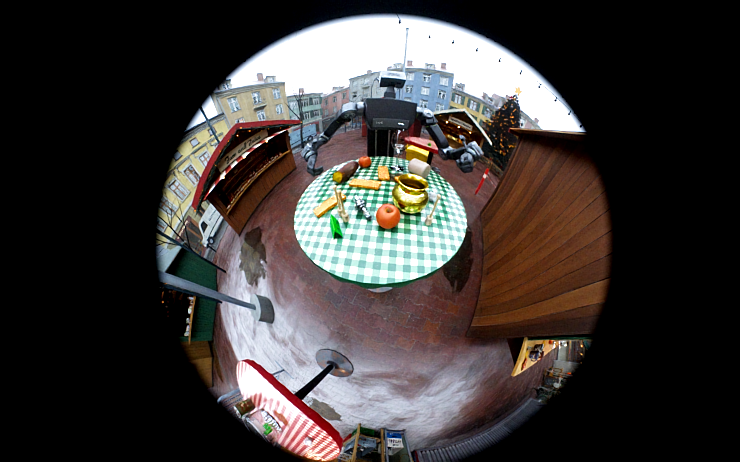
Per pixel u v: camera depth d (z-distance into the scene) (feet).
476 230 5.715
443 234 1.133
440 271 4.528
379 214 0.999
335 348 2.863
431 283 4.293
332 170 1.703
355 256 0.988
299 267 4.285
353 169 1.475
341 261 0.960
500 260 3.242
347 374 2.182
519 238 2.157
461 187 7.889
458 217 1.271
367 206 1.256
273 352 1.650
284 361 1.627
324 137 1.484
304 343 2.669
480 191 8.320
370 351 2.962
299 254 4.568
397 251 1.025
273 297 3.359
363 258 0.983
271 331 2.369
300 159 11.628
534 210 1.188
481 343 2.625
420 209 1.100
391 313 3.746
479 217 6.312
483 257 4.822
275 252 4.479
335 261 0.957
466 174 9.840
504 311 1.809
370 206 1.257
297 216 1.184
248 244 4.462
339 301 3.834
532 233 1.373
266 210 6.107
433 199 1.288
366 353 2.909
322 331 3.156
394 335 3.339
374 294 4.052
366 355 2.857
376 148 2.147
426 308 3.833
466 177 9.328
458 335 3.141
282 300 3.423
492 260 3.889
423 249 1.044
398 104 0.833
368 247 1.031
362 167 1.686
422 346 3.069
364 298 3.965
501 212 3.716
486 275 4.012
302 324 3.124
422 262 0.987
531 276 1.135
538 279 0.785
